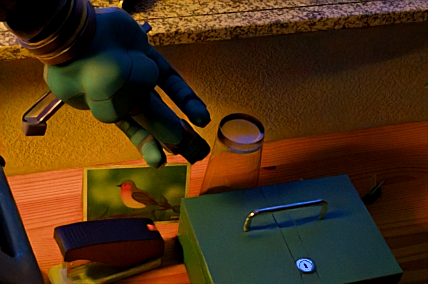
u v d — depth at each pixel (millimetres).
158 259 1131
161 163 997
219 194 1126
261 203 1124
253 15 1135
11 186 1209
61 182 1227
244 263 1046
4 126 1157
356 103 1352
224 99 1252
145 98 942
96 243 1039
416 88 1372
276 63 1232
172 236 1179
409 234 1239
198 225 1082
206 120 991
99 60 896
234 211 1108
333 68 1277
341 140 1371
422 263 1201
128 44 926
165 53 1152
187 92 1024
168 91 1035
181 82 1033
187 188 1169
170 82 1033
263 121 1314
